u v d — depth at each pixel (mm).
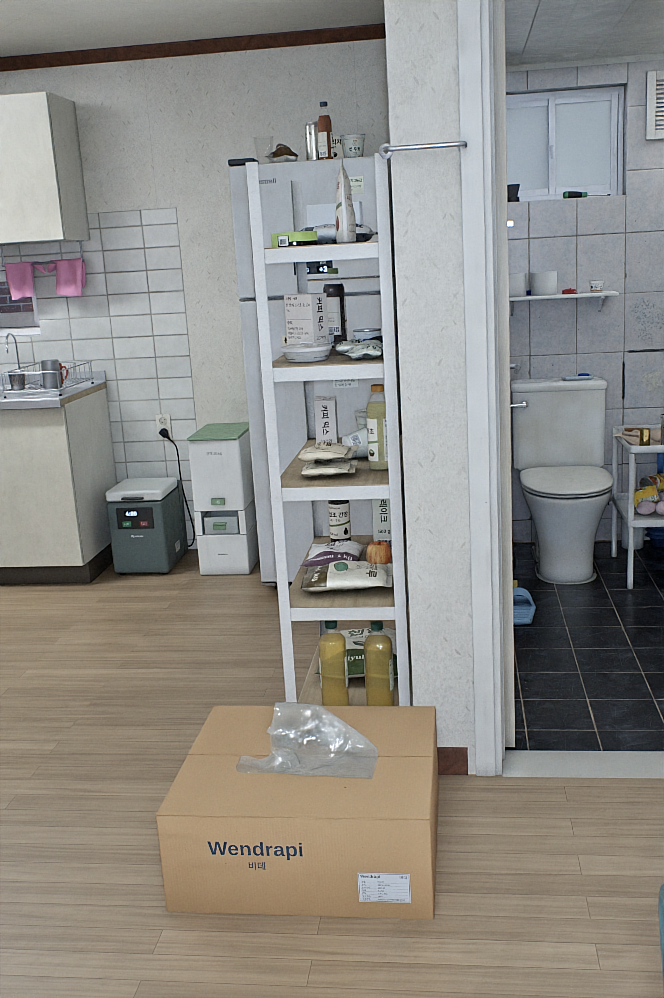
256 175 2352
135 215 4482
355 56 4205
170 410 4690
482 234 2284
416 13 2196
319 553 2918
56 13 3650
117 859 2354
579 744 2763
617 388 4417
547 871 2215
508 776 2618
